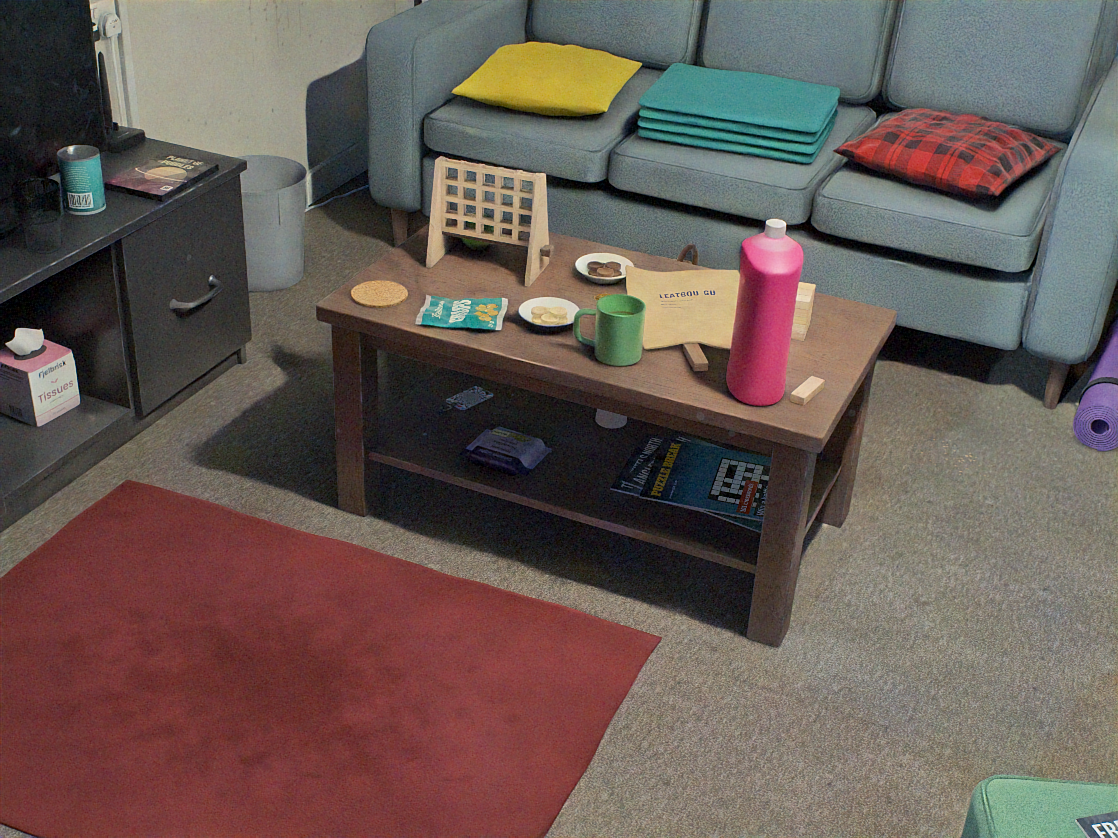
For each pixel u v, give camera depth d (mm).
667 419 2405
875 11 3534
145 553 2640
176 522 2726
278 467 2912
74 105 2815
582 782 2210
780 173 3232
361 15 4075
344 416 2678
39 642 2420
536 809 2150
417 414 2840
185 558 2633
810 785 2226
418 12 3579
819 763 2267
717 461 2719
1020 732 2348
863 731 2333
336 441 2715
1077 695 2431
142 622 2475
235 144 3683
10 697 2305
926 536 2806
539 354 2442
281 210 3473
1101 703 2417
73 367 2887
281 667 2393
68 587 2547
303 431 3032
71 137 2829
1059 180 2973
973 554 2763
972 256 3084
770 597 2458
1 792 2132
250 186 3644
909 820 2174
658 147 3340
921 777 2251
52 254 2596
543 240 2686
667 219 3381
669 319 2566
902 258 3195
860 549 2760
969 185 3051
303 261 3642
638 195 3430
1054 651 2527
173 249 2891
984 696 2418
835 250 3242
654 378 2389
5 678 2342
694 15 3732
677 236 3390
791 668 2457
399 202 3657
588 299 2627
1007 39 3416
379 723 2290
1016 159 3128
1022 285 3108
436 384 2943
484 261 2746
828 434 2292
